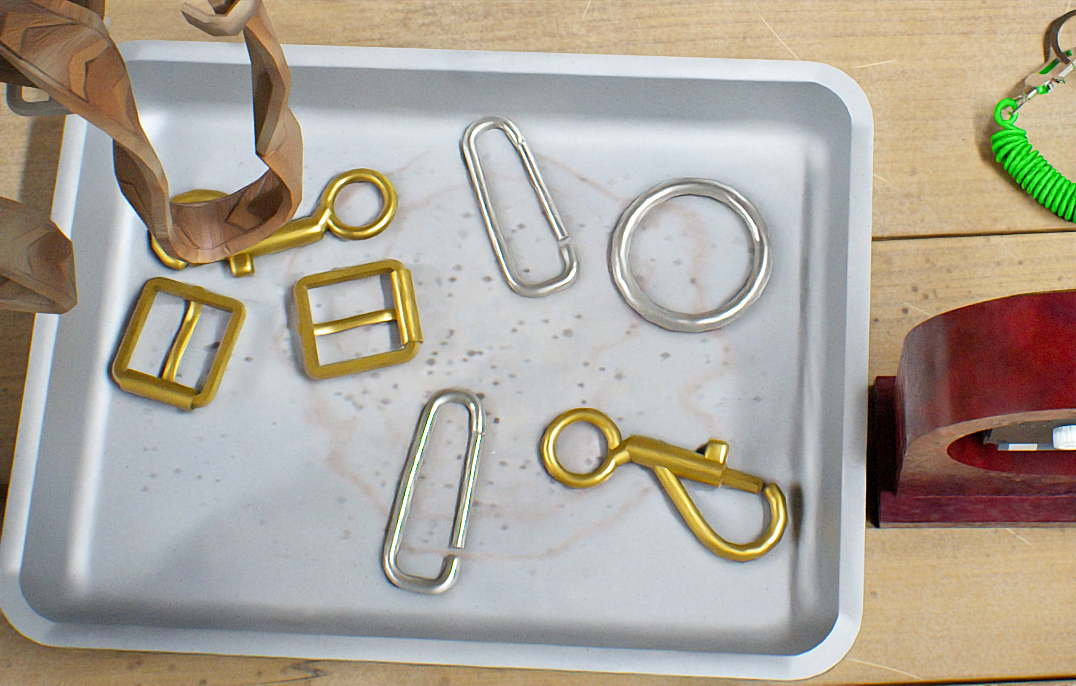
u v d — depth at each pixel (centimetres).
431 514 77.2
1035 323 65.0
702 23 83.5
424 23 83.9
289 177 43.6
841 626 72.4
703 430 77.8
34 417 75.8
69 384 77.5
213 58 80.0
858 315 75.9
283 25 84.1
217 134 82.3
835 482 74.9
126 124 39.5
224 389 78.9
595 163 81.3
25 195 82.2
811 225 80.2
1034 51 82.6
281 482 77.7
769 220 80.3
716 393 78.3
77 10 35.7
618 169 81.2
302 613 76.0
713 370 78.5
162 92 81.8
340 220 80.9
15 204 46.0
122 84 39.4
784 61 79.2
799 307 79.2
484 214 80.4
